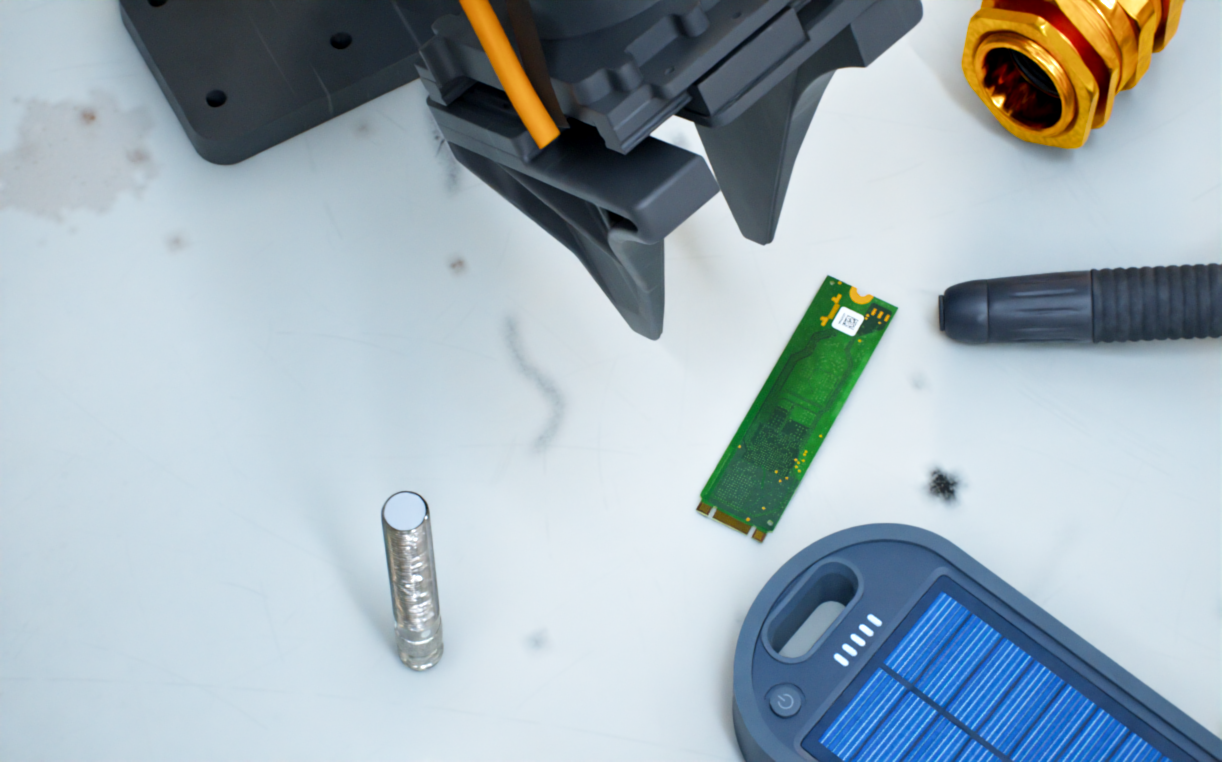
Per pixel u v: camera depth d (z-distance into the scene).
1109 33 0.877
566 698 0.809
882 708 0.790
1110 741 0.785
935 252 0.883
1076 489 0.841
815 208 0.892
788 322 0.871
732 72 0.709
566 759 0.800
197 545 0.834
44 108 0.913
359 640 0.819
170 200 0.895
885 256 0.883
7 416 0.857
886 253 0.883
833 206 0.892
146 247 0.887
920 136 0.905
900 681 0.794
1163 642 0.816
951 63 0.920
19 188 0.898
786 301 0.875
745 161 0.810
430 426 0.854
